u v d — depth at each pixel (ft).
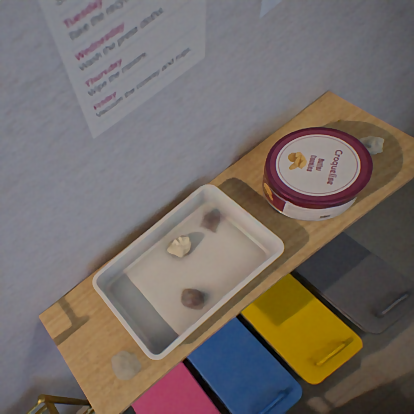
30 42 1.401
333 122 3.108
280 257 2.744
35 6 1.330
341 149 2.717
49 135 1.747
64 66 1.549
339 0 2.426
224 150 2.895
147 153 2.313
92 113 1.807
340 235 4.290
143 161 2.347
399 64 3.773
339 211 2.724
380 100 4.200
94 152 2.014
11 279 2.380
